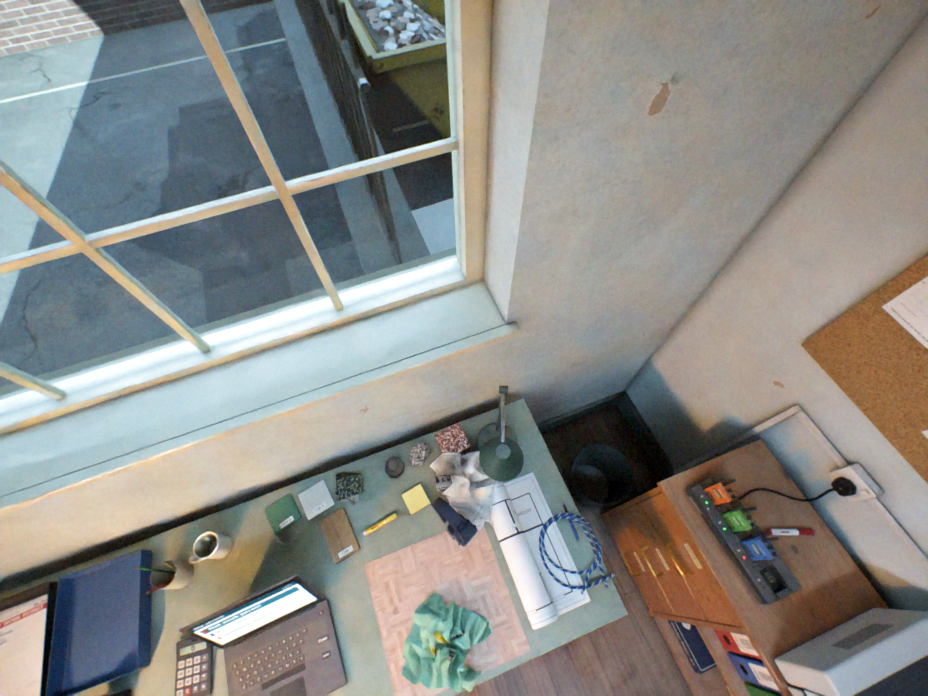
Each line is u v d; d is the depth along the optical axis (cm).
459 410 164.0
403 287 122.9
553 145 71.6
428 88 279.3
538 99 63.3
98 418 109.0
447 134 312.5
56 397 108.2
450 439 153.0
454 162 95.8
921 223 88.1
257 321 125.6
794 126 90.9
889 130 88.1
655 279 129.3
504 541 135.7
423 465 155.1
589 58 60.7
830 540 129.3
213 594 137.0
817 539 129.6
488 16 67.4
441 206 302.7
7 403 109.2
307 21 189.6
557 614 127.0
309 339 118.4
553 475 151.4
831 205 103.3
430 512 146.9
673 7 58.8
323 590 136.3
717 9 61.5
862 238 99.2
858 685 96.8
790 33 69.8
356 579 137.5
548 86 62.1
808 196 107.7
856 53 79.2
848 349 108.7
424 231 291.1
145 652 127.7
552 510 145.6
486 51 71.8
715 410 167.0
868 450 114.1
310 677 124.0
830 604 121.2
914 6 74.6
